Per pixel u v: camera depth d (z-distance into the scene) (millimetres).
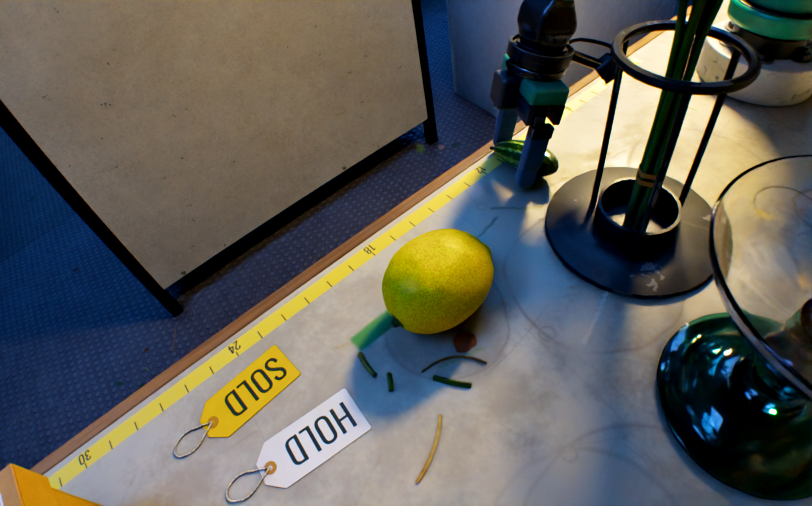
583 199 428
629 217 389
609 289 363
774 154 436
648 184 353
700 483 265
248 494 306
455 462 301
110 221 1253
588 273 374
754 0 444
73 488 323
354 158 1747
